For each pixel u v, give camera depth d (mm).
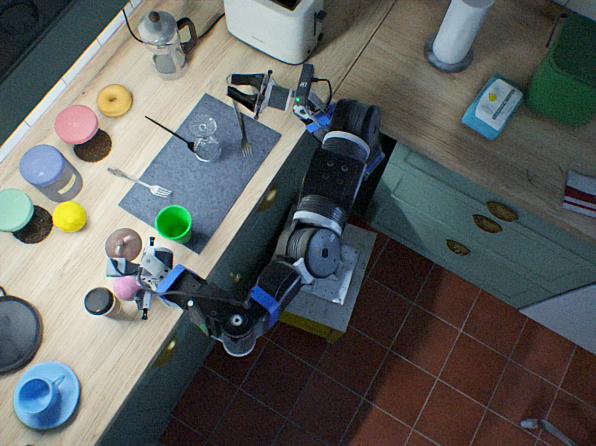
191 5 1504
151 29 1255
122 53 1446
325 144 1050
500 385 2054
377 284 2175
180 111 1390
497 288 1998
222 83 1421
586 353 2101
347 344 2093
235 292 1803
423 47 1475
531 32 1501
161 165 1334
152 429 1738
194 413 1996
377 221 2081
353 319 2126
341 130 1040
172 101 1400
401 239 2085
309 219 979
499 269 1820
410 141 1384
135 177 1326
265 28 1341
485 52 1474
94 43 1358
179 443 1960
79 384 1161
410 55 1465
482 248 1750
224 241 1276
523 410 2025
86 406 1146
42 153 1200
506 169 1356
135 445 1621
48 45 792
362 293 2161
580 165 1365
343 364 2067
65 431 1128
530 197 1332
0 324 1184
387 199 1829
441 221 1762
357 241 1741
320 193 983
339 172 984
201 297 878
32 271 1241
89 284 1234
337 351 2083
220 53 1453
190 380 1910
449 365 2075
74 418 1137
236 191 1315
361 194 2178
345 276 1691
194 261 1258
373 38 1481
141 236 1276
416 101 1417
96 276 1241
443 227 1776
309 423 1993
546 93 1326
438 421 2005
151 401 1538
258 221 1540
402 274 2191
